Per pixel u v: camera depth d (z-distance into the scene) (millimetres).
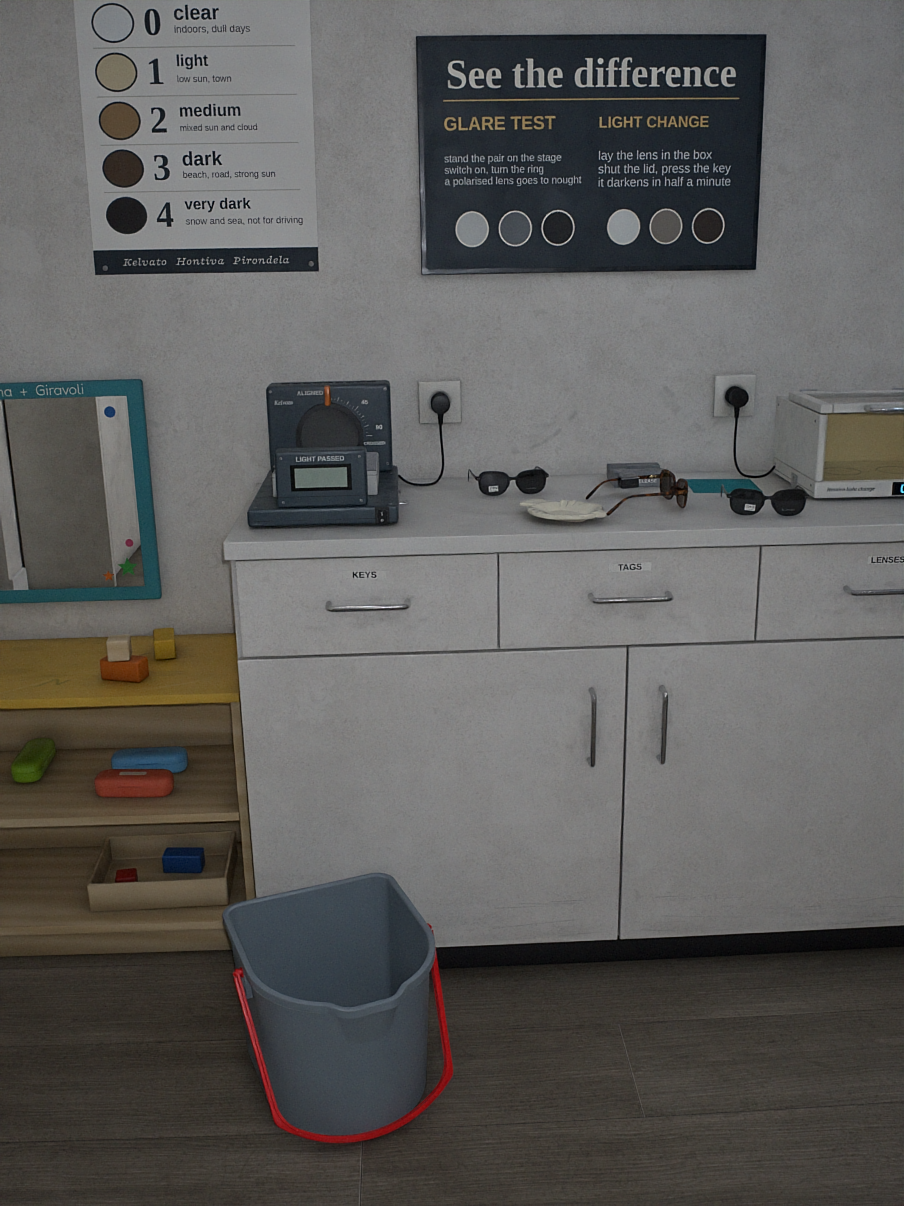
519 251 2216
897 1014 2059
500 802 2047
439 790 2035
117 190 2161
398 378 2287
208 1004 2128
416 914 1926
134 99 2116
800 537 1917
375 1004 1700
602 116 2151
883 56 2149
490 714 1997
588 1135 1798
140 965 2246
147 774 2252
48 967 2242
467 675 1974
